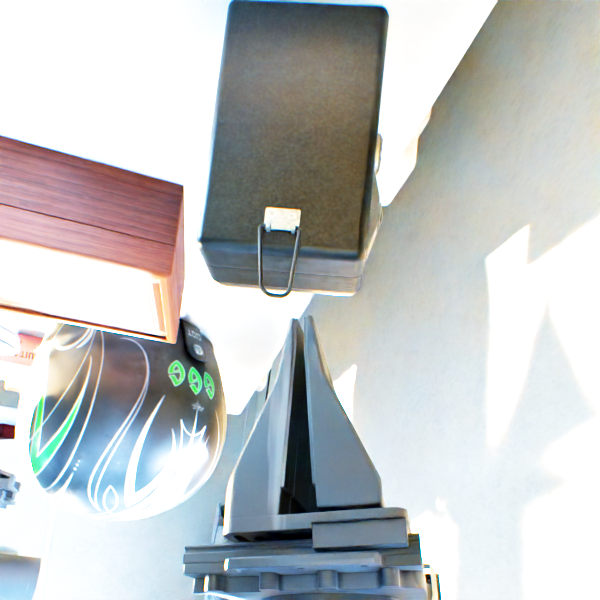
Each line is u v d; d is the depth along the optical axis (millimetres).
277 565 139
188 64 240
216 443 588
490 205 471
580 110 365
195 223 374
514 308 413
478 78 527
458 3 199
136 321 419
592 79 357
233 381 822
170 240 325
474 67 540
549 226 382
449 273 535
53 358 522
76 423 494
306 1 205
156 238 322
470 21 206
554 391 353
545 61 415
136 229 319
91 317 421
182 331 560
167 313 385
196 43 228
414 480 553
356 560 133
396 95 244
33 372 541
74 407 494
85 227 311
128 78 251
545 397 362
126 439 500
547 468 350
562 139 380
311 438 152
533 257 397
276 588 148
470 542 431
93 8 217
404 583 141
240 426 2068
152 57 238
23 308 416
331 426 151
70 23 225
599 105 346
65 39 233
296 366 167
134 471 517
